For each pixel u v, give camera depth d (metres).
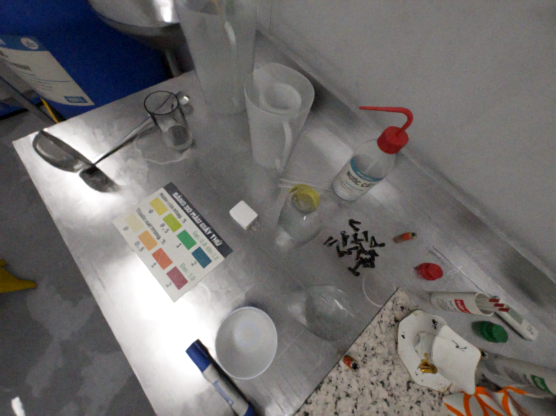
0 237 1.142
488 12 0.258
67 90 0.769
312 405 0.290
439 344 0.315
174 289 0.329
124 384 0.961
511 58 0.265
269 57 0.509
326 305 0.345
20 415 0.887
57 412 0.902
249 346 0.301
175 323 0.313
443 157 0.396
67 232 0.346
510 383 0.329
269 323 0.292
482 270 0.398
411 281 0.375
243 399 0.280
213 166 0.424
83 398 0.928
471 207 0.354
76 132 0.421
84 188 0.378
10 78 1.430
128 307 0.314
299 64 0.453
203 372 0.282
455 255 0.404
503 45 0.264
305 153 0.461
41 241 1.156
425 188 0.392
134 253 0.344
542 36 0.238
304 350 0.317
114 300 0.316
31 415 0.890
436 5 0.288
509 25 0.251
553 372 0.278
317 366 0.311
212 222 0.379
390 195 0.442
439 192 0.375
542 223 0.338
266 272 0.355
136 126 0.442
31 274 1.090
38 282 1.080
